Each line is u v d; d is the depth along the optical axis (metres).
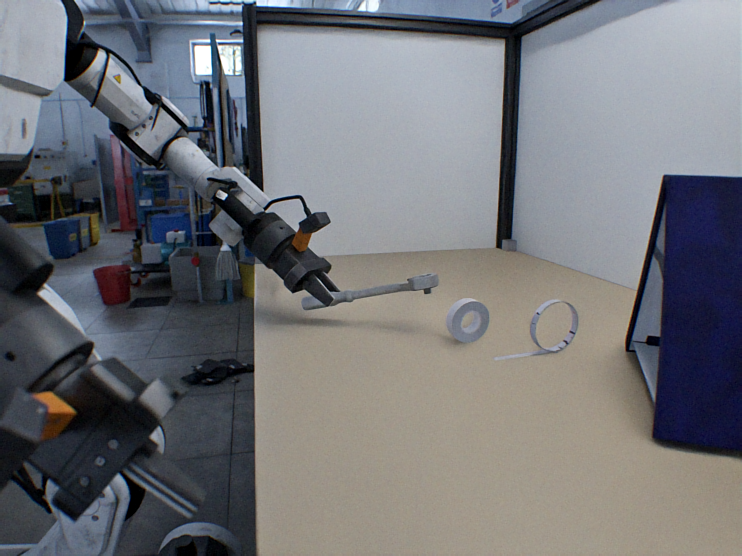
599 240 1.196
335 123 1.444
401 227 1.573
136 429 0.304
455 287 1.125
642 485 0.411
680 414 0.465
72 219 5.652
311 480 0.432
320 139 1.445
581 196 1.254
